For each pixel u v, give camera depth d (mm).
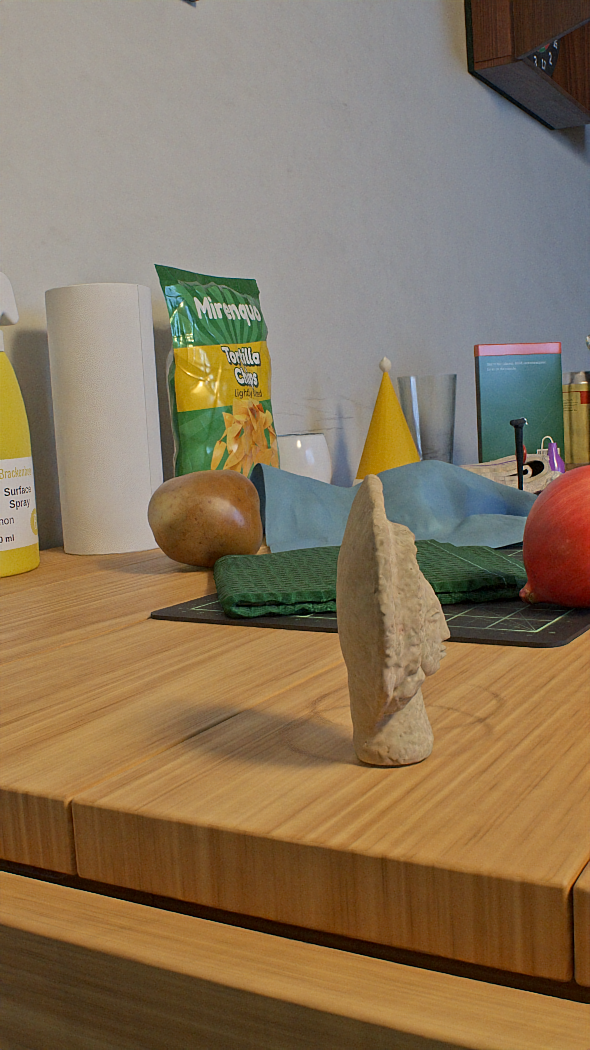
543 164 2369
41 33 984
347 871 273
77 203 1030
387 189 1649
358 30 1562
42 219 988
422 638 327
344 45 1523
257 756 347
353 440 1546
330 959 268
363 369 1575
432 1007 244
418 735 329
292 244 1393
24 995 299
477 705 391
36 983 296
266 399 1096
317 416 1452
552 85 2067
